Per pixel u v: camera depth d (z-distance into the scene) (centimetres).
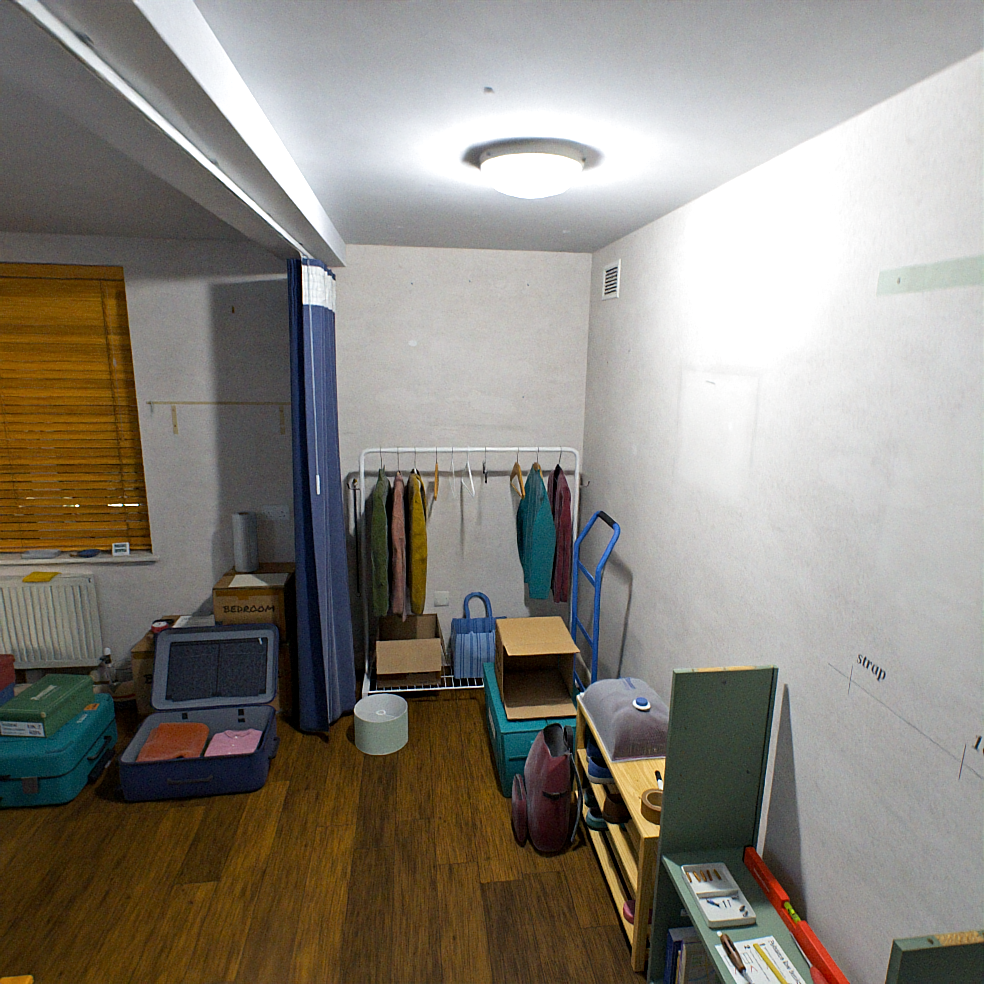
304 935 206.0
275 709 299.9
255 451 343.4
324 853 239.4
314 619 299.8
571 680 282.0
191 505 345.4
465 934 207.3
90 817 255.6
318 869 232.1
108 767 285.9
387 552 318.2
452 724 323.0
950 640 116.7
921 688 123.4
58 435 336.9
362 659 375.0
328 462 300.0
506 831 251.9
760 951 146.9
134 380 334.0
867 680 138.1
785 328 166.8
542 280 342.6
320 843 244.2
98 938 203.8
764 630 178.5
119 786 264.3
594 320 339.5
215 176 146.0
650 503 262.7
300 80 125.8
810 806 158.6
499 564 374.4
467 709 336.6
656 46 109.4
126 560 343.0
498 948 202.6
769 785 176.8
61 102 109.1
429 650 333.5
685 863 172.9
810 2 94.9
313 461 281.2
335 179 200.0
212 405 335.6
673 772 170.7
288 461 346.7
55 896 218.9
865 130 136.8
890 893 132.1
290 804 264.7
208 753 278.6
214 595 313.4
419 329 340.2
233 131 122.5
